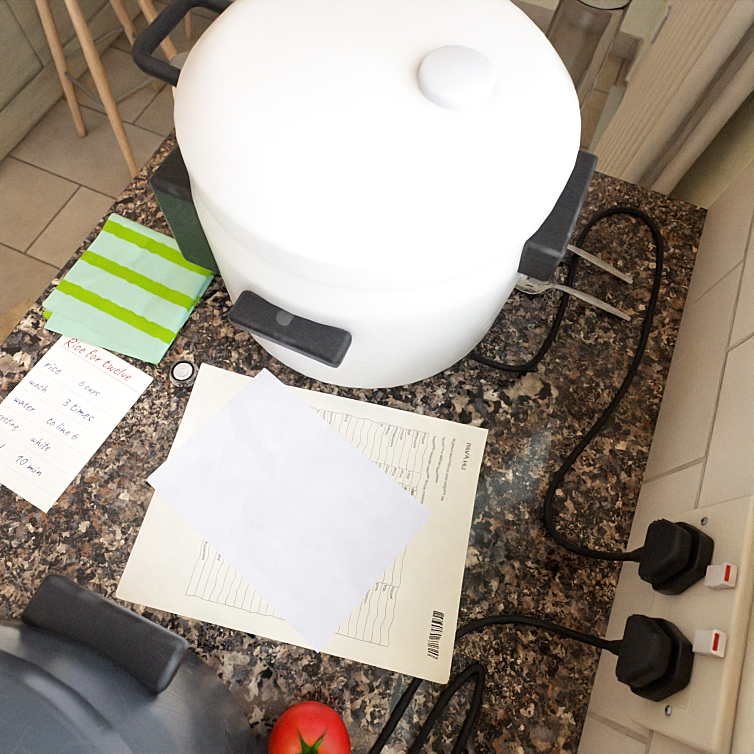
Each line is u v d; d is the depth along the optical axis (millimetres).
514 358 525
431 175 303
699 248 580
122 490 465
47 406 491
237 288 409
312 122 314
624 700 370
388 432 490
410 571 446
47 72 1778
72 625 280
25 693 205
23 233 1651
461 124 317
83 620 281
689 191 720
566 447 492
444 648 419
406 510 465
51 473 468
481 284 358
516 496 473
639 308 552
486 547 456
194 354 516
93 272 543
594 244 581
